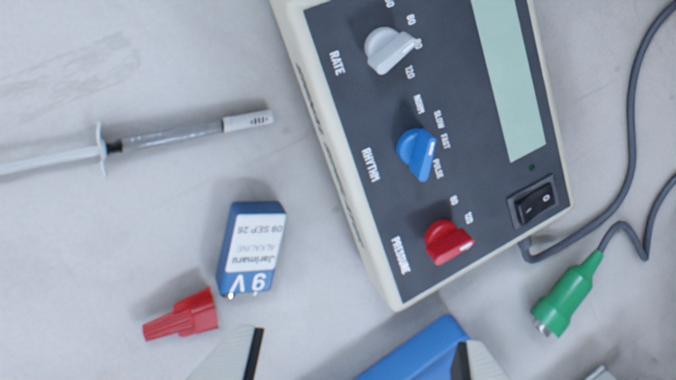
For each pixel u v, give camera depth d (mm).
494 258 494
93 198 351
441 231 397
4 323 342
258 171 392
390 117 373
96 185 350
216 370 136
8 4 315
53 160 330
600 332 568
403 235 393
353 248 434
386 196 382
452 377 161
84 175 346
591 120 514
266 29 378
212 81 369
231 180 385
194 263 384
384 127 372
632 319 585
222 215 387
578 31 490
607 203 541
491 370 156
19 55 322
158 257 373
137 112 353
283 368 426
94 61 338
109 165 351
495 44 397
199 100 367
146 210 365
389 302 403
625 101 528
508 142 417
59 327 355
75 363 363
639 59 519
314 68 348
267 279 390
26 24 321
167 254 375
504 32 398
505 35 399
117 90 346
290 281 416
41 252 344
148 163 361
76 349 362
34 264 343
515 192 428
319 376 440
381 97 368
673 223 586
